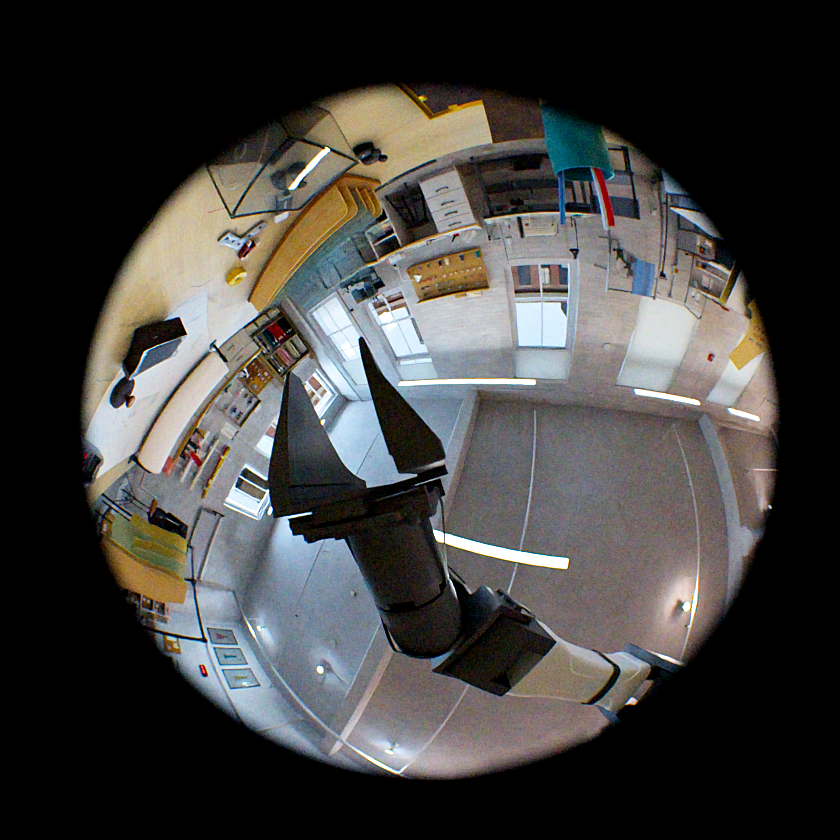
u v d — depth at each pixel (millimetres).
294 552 3190
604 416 2799
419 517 79
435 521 2564
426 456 72
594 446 2582
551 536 2091
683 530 907
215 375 345
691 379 1183
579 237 1036
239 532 2940
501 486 2876
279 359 3982
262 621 1946
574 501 2240
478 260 1846
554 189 661
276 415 4154
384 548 83
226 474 2850
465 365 3581
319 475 99
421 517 80
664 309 962
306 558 3024
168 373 153
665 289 746
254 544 3270
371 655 1356
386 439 75
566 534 2010
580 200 621
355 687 916
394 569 80
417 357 3982
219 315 224
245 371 2046
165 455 197
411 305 2831
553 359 2728
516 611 85
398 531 88
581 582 1486
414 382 3302
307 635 1795
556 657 50
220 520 2455
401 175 697
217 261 83
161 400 173
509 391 3696
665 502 1369
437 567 92
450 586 93
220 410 2694
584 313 1822
